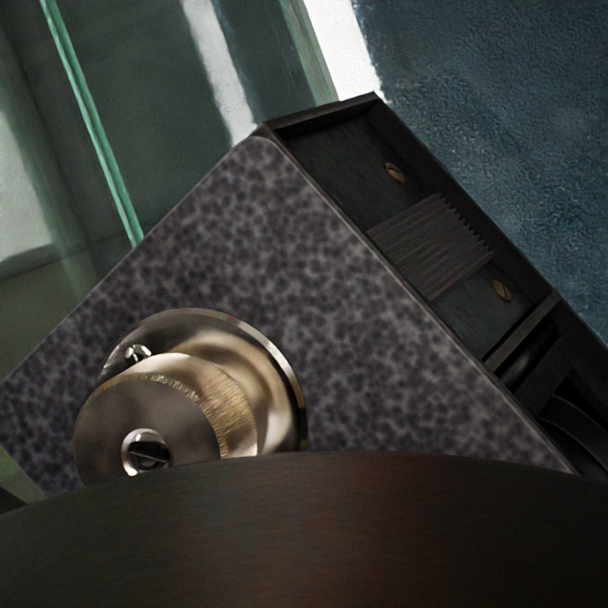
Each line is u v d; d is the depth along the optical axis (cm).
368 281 17.0
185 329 17.5
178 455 16.4
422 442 17.1
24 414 18.4
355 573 5.5
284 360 17.3
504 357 17.6
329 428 17.4
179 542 6.0
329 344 17.2
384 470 6.6
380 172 19.8
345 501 6.2
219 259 17.4
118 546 6.0
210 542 5.9
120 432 16.6
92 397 16.6
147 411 16.4
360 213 18.3
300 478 6.5
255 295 17.4
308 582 5.5
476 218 20.7
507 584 5.5
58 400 18.2
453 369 16.9
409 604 5.3
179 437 16.4
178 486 6.6
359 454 6.8
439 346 16.9
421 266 18.3
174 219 17.5
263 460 6.7
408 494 6.3
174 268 17.6
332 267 17.1
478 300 19.2
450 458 6.8
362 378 17.2
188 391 16.3
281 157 17.0
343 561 5.6
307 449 17.5
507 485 6.5
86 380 18.1
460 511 6.2
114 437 16.6
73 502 6.7
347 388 17.3
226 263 17.4
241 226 17.3
